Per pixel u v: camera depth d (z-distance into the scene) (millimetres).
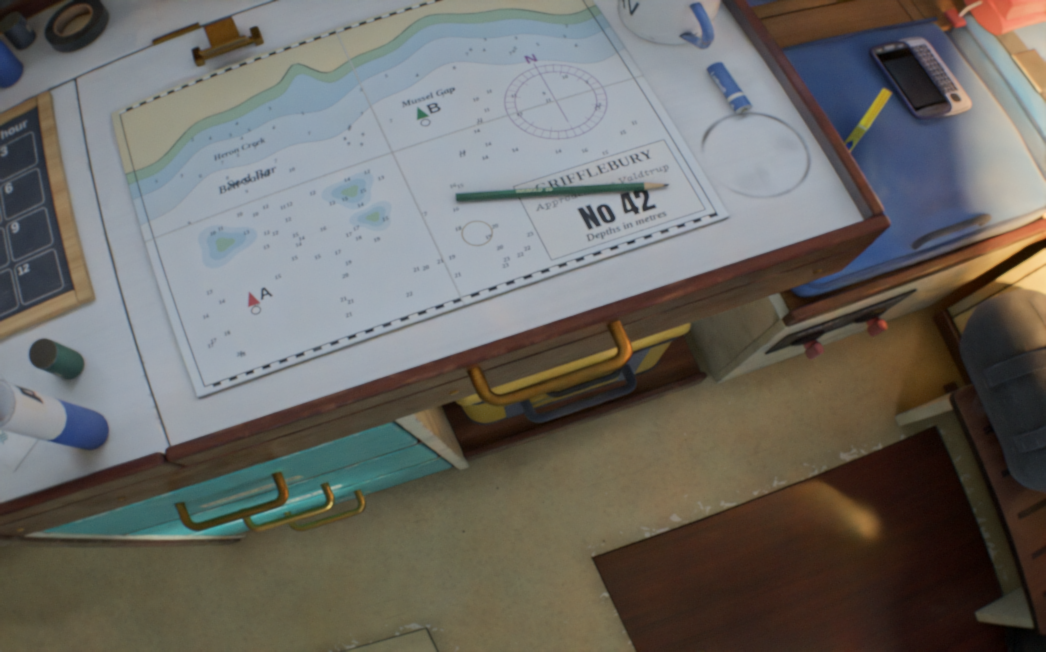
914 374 1448
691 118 694
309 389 643
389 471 1114
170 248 667
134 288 664
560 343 657
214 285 659
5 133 697
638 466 1418
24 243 668
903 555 1371
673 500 1403
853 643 1335
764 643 1340
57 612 1354
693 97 699
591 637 1349
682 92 700
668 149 683
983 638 1326
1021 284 1181
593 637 1349
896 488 1400
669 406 1441
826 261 699
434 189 676
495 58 705
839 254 688
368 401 630
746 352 1226
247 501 963
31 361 598
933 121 1030
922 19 1079
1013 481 1134
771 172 682
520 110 692
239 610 1362
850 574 1366
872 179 1008
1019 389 1021
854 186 660
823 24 1149
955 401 1169
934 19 1079
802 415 1434
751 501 1401
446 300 654
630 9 681
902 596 1353
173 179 682
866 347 1461
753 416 1435
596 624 1354
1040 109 1041
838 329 1281
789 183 679
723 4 723
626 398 1380
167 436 640
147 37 725
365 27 715
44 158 688
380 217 671
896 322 1472
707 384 1449
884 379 1447
